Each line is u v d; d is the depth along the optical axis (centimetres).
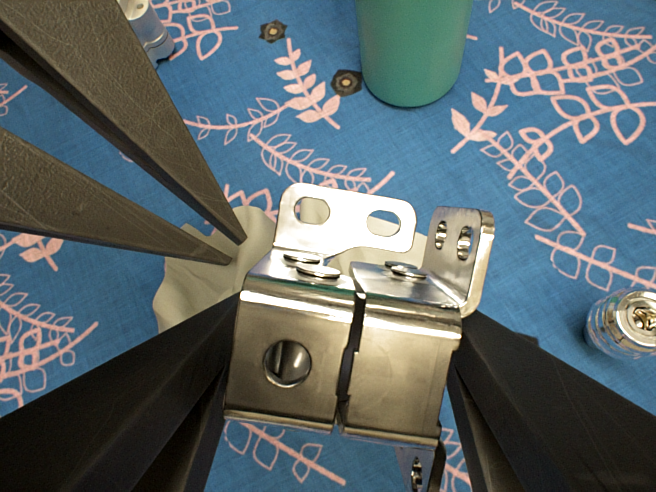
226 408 7.8
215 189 8.8
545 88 32.4
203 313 9.0
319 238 11.7
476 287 8.1
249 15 38.0
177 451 8.0
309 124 33.9
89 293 31.7
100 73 7.5
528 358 7.0
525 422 5.7
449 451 25.7
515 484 7.3
